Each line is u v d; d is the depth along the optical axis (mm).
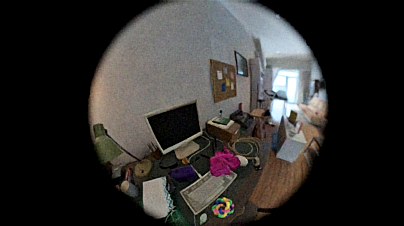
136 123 380
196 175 325
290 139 616
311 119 961
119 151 127
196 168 373
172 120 417
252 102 1962
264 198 328
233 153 429
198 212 121
